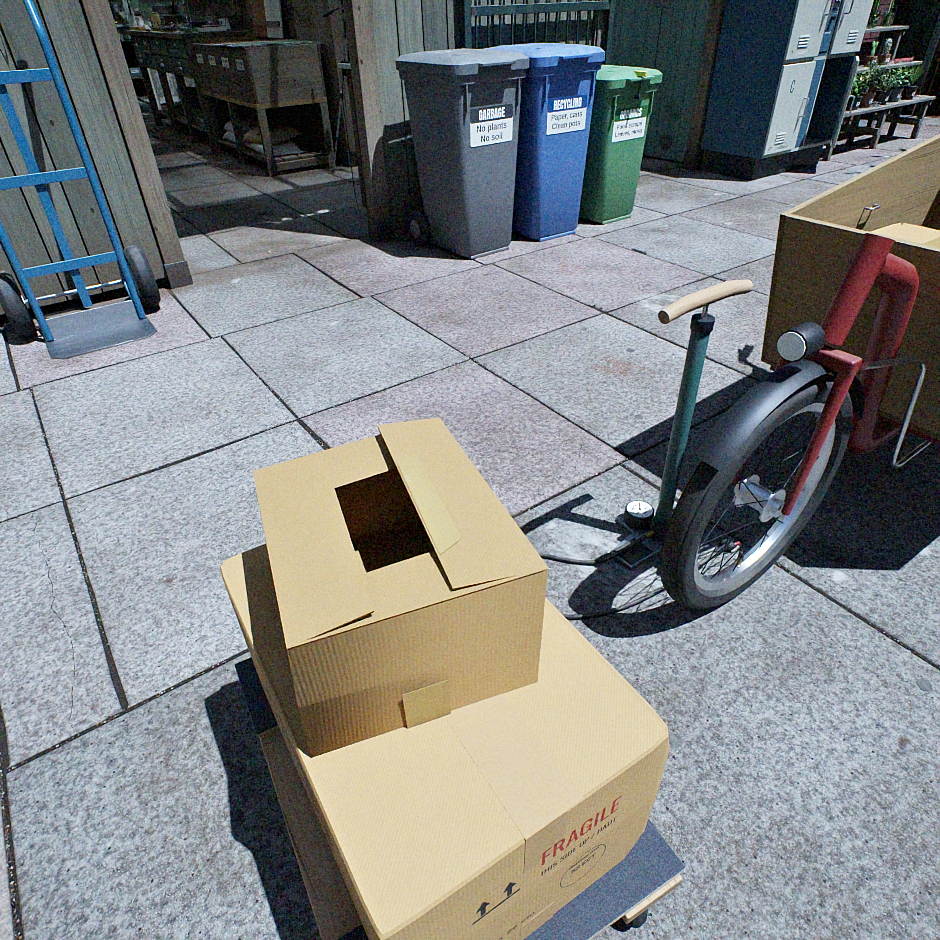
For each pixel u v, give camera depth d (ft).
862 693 3.792
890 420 4.591
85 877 3.102
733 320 8.103
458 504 2.247
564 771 2.045
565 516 5.149
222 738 3.670
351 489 2.761
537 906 2.286
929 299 3.810
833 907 2.916
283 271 10.033
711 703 3.766
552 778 2.027
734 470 3.363
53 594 4.609
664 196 13.075
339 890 2.621
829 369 3.469
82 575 4.761
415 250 10.698
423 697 2.108
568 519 5.119
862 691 3.802
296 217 12.544
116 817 3.328
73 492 5.581
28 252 8.363
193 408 6.689
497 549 2.078
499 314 8.453
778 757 3.491
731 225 11.360
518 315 8.411
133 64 30.705
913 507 5.124
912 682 3.842
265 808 3.344
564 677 2.326
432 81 8.922
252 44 14.176
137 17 20.549
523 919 2.273
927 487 5.322
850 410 3.916
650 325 8.044
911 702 3.736
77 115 8.085
